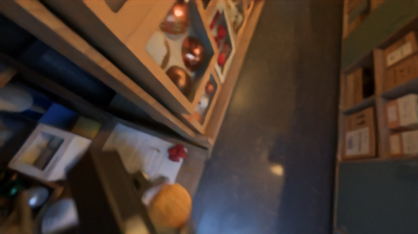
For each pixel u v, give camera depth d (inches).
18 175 19.25
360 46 57.39
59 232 4.46
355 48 59.76
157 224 8.37
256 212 47.59
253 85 65.02
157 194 9.22
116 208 3.76
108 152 4.88
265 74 67.13
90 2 6.44
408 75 39.36
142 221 4.10
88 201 3.96
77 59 9.28
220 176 51.54
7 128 22.50
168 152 20.26
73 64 28.32
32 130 21.65
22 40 21.06
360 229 36.53
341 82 61.12
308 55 71.08
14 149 21.08
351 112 54.10
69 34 7.56
